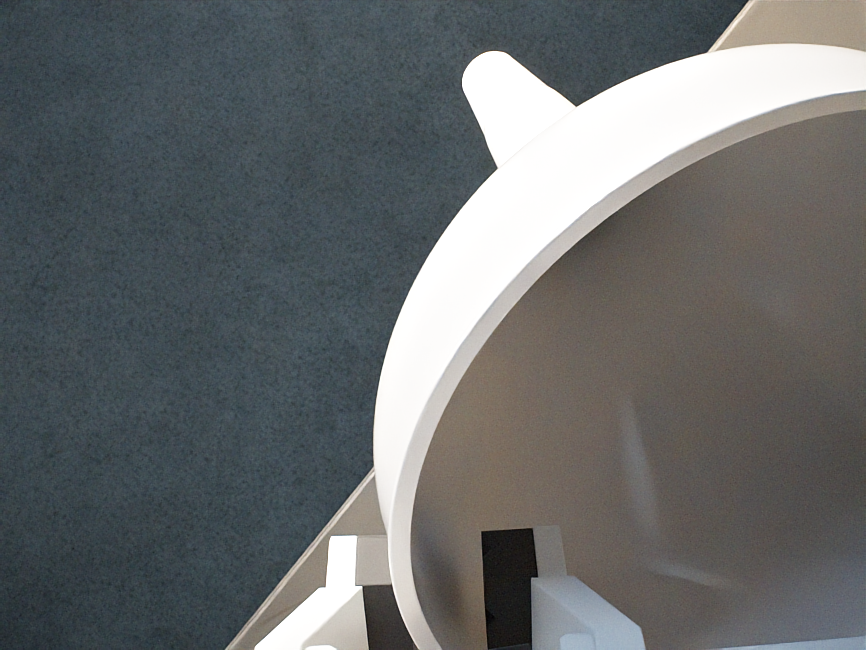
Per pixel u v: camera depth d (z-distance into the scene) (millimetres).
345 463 1446
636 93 215
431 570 263
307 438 1446
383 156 1465
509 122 322
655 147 202
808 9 610
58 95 1456
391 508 218
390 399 226
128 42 1462
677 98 209
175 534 1435
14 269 1444
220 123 1461
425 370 214
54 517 1431
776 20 609
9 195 1448
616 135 208
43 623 1425
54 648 1424
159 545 1434
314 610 242
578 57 1479
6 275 1444
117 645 1426
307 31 1470
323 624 238
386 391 228
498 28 1478
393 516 218
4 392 1437
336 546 258
